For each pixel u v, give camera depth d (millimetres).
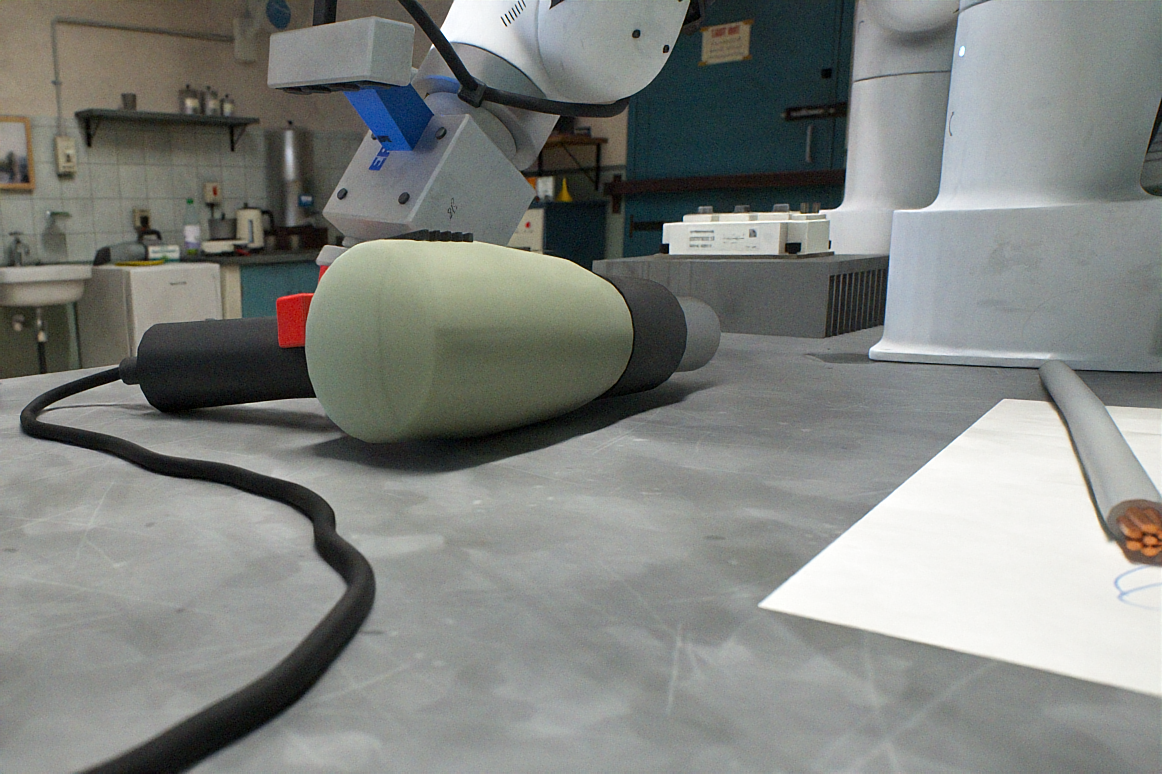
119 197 4753
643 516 277
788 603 213
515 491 307
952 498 284
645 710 170
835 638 195
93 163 4642
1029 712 165
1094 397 365
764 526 266
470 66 501
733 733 161
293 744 162
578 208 4472
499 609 215
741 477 315
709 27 4156
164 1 4778
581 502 293
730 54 4109
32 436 414
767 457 339
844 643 193
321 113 5502
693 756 155
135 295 4272
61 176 4548
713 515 276
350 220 525
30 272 4120
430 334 322
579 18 472
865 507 279
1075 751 153
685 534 261
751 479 312
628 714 168
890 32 788
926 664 183
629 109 4485
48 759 160
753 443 360
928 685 175
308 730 166
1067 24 489
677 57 4281
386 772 153
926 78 771
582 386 387
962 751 153
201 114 4903
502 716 169
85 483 334
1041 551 239
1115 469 268
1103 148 496
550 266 377
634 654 191
